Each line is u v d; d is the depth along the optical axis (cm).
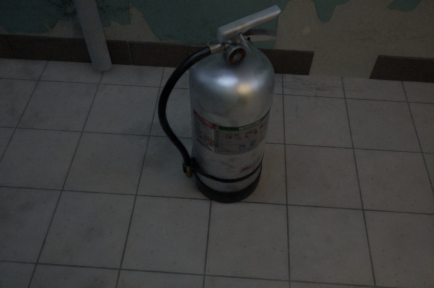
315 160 116.1
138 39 129.8
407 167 115.4
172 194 108.5
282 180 111.9
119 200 107.1
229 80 76.9
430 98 131.9
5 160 113.9
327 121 125.0
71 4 120.7
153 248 99.4
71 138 119.0
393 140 121.1
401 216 106.1
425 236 102.9
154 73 136.0
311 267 97.4
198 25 124.0
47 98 128.3
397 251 100.3
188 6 118.9
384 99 131.1
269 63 82.1
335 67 134.1
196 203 107.0
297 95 131.3
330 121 125.0
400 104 130.0
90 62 138.0
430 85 135.5
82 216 104.1
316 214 105.9
